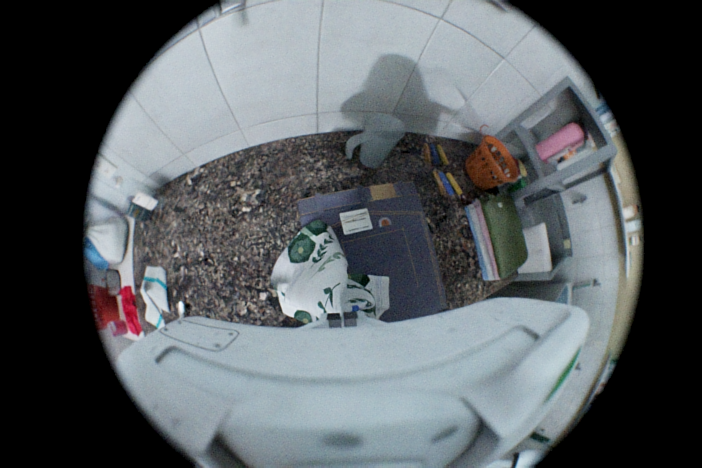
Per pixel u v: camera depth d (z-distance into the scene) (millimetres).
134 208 172
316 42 146
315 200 338
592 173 208
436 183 447
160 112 94
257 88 206
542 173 323
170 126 147
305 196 376
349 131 426
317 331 69
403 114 391
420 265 363
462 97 307
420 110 374
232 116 244
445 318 72
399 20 109
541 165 329
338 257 237
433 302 356
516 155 616
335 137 415
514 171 397
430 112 382
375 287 324
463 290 416
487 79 219
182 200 301
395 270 341
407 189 382
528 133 362
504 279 458
